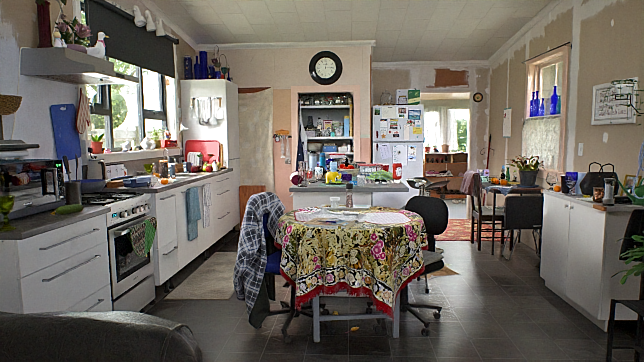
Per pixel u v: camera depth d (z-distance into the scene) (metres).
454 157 9.178
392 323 2.951
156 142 4.857
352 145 6.719
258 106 6.108
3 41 2.696
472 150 6.973
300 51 5.986
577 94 4.166
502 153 6.266
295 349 2.801
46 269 2.204
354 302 3.588
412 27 5.385
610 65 3.625
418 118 6.299
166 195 3.636
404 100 6.566
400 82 6.933
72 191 2.666
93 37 3.603
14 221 2.275
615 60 3.554
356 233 2.612
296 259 2.808
